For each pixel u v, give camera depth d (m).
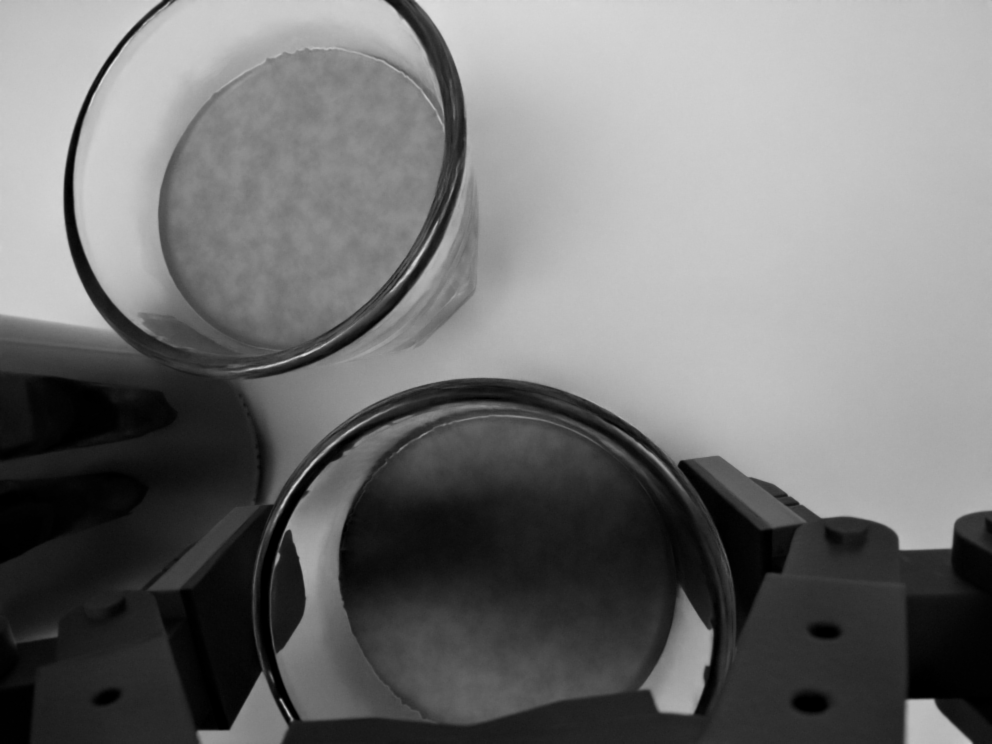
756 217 0.163
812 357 0.161
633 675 0.111
